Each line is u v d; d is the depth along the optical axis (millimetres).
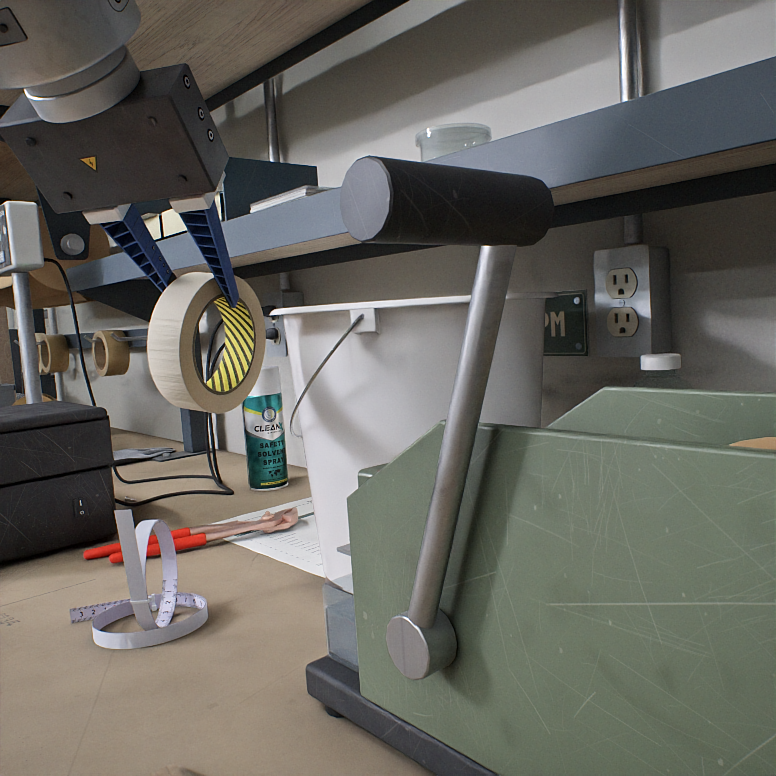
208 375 1106
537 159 482
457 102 894
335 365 604
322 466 644
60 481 825
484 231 257
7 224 1057
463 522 337
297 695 482
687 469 250
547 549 301
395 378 585
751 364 661
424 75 932
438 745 370
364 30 1010
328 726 442
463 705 351
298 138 1159
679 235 698
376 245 928
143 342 1572
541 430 298
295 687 492
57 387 2316
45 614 652
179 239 904
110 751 431
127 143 437
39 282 1424
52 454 818
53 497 820
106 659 553
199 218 499
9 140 443
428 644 336
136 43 961
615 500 273
